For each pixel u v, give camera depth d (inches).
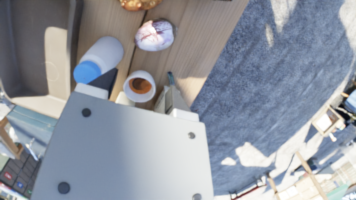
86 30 8.73
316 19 38.44
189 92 13.16
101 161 2.63
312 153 143.89
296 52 47.59
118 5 8.08
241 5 8.68
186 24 9.42
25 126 9.59
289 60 49.82
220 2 8.55
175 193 2.90
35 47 8.44
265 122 75.45
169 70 11.59
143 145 3.32
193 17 9.14
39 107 10.19
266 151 100.91
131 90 11.11
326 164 256.54
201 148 4.04
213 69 50.37
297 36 43.20
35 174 72.75
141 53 10.44
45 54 9.00
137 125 3.58
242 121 71.14
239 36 42.90
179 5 8.55
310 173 92.22
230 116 66.77
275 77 54.70
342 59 51.24
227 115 67.06
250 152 96.20
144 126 3.66
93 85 4.28
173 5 8.52
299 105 69.68
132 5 7.45
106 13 8.27
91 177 2.34
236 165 108.10
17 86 9.66
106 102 3.54
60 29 8.14
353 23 38.02
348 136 151.93
